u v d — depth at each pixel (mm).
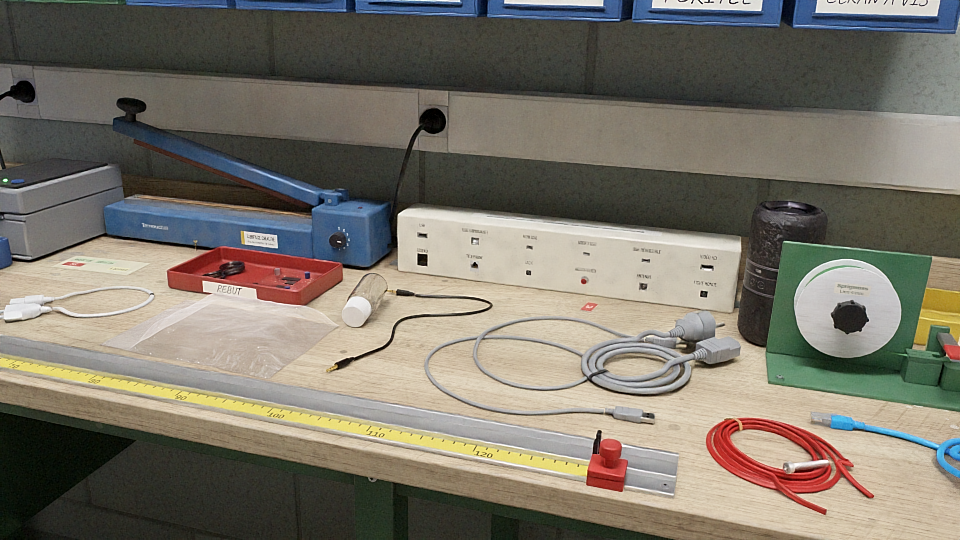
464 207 1241
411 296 1036
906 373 823
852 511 620
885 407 782
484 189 1223
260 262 1121
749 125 1029
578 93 1136
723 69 1069
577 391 798
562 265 1052
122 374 789
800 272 850
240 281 1062
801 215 855
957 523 609
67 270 1097
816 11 793
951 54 988
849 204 1077
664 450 675
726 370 852
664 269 1013
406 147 1180
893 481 661
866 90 1028
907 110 1021
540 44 1130
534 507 656
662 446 704
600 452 640
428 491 730
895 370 853
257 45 1259
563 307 1013
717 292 1003
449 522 1441
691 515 616
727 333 947
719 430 714
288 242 1145
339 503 1502
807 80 1044
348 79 1231
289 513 1549
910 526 604
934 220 1052
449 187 1239
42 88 1337
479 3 898
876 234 1079
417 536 1473
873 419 759
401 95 1155
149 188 1379
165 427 749
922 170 987
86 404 770
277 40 1246
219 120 1256
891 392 804
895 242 1075
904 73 1009
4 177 1143
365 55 1211
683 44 1074
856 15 783
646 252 1013
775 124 1020
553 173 1183
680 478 657
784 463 652
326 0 937
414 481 684
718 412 764
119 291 1027
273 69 1267
